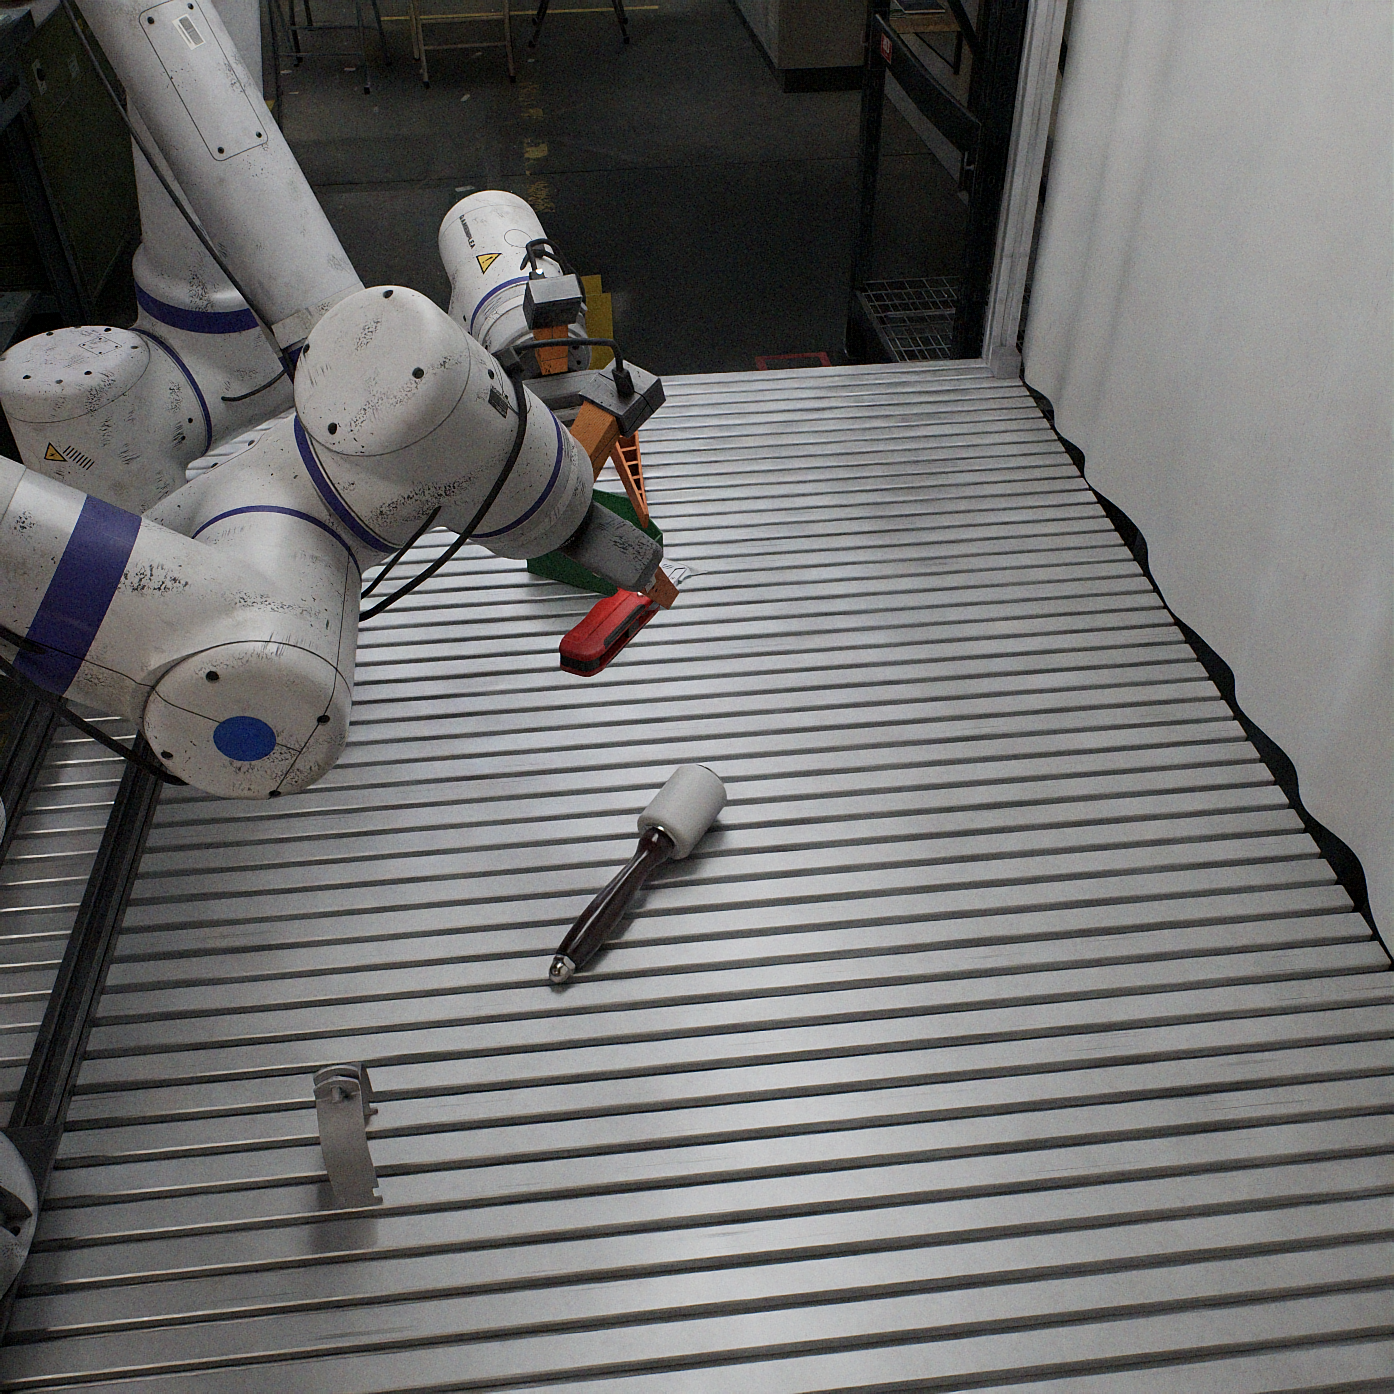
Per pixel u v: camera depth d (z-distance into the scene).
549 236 4.499
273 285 1.151
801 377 2.070
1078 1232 0.994
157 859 1.293
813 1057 1.124
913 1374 0.916
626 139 5.275
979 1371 0.917
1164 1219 1.014
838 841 1.306
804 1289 0.962
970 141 2.584
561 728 1.444
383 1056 1.118
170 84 1.091
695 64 6.086
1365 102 1.153
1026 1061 1.109
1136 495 1.719
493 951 1.203
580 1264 0.978
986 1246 0.986
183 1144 1.056
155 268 1.437
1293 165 1.258
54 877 1.276
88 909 1.205
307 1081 1.100
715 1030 1.142
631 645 1.554
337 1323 0.946
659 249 4.403
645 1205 1.013
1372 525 1.209
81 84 3.869
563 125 5.418
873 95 3.324
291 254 1.145
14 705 2.630
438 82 5.901
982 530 1.727
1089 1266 0.979
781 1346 0.933
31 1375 0.921
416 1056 1.121
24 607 0.620
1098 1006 1.151
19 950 1.208
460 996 1.165
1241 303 1.377
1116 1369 0.929
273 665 0.650
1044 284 1.940
